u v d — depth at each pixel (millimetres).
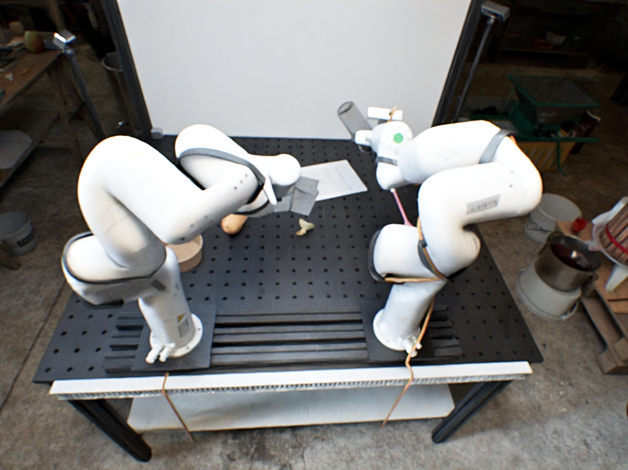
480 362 1016
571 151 3418
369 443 1647
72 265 588
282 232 1296
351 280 1175
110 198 510
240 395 1519
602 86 4669
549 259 2019
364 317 1032
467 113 3447
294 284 1162
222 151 557
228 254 1209
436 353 980
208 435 1620
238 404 1495
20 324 1903
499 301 1162
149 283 720
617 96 4345
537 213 2497
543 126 2939
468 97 3654
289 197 1417
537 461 1647
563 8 4469
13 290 2036
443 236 527
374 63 1496
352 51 1455
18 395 1670
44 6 2464
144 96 1523
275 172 845
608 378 1946
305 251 1244
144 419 1429
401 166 720
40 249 2242
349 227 1354
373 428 1692
